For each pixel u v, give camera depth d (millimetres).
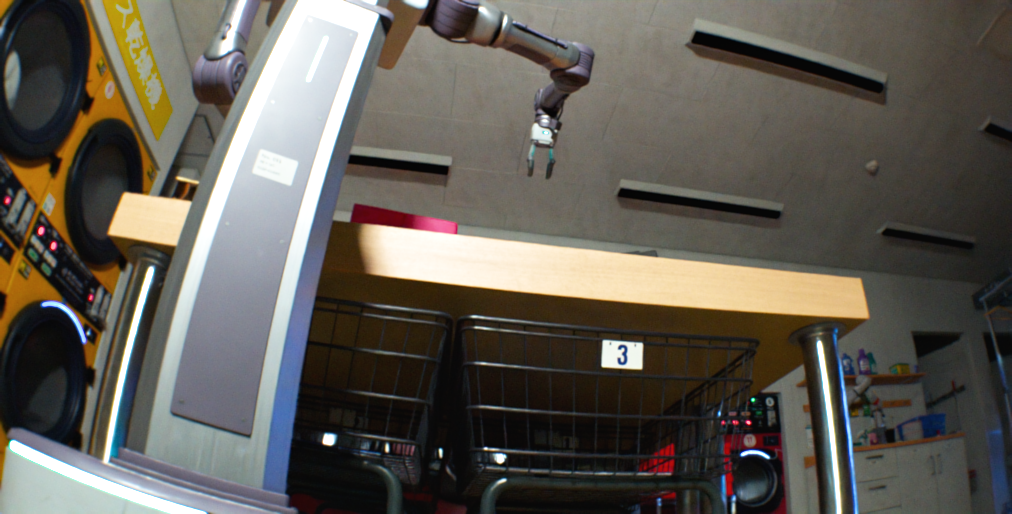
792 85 3112
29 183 1577
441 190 4029
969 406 4717
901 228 4301
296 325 530
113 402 752
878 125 3336
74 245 1950
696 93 3212
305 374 1455
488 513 865
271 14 988
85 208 2473
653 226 4377
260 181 563
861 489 3254
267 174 571
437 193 4059
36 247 1653
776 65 2972
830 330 1115
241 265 513
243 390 461
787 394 4142
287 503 435
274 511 417
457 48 2963
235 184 545
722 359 1272
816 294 1104
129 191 2431
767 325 1111
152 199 919
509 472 951
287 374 502
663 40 2898
